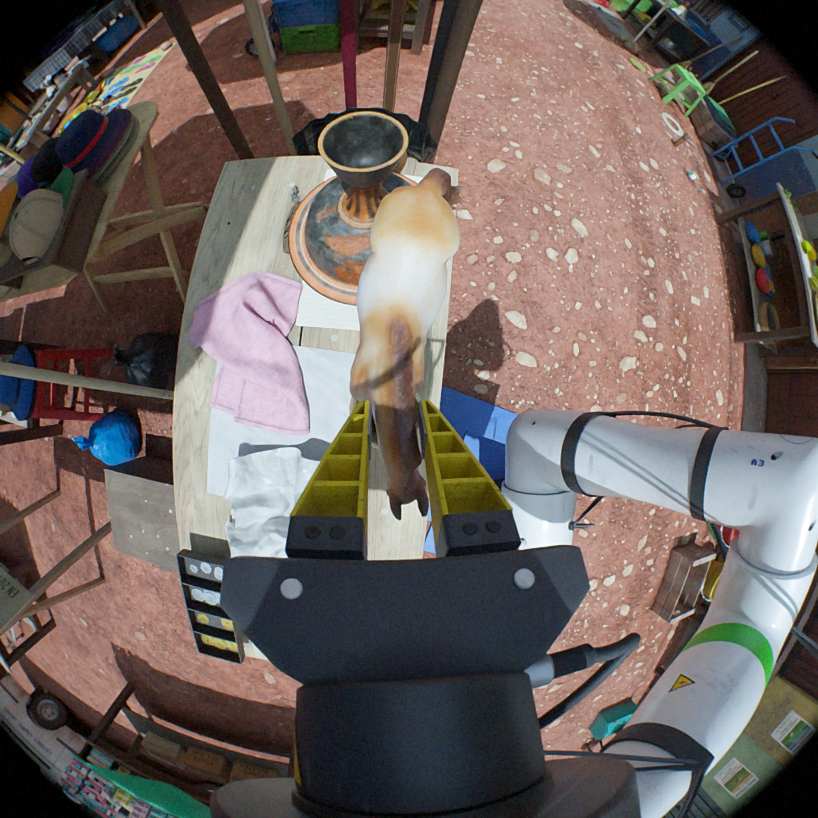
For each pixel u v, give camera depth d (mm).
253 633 61
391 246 158
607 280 1384
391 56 493
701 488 239
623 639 73
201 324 464
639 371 1427
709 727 80
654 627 1596
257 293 446
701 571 1428
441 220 158
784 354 1307
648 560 1516
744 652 120
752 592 156
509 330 1344
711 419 1521
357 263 297
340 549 90
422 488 155
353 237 282
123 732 1221
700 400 1496
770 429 1558
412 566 79
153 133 1060
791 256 883
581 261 1362
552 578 76
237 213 463
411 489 151
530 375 1367
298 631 63
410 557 530
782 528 146
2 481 1039
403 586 74
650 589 1545
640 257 1396
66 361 1114
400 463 146
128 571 1217
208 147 1130
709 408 1512
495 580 76
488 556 81
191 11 849
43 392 742
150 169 650
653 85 1372
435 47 453
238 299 473
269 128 1160
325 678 55
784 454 161
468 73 1233
